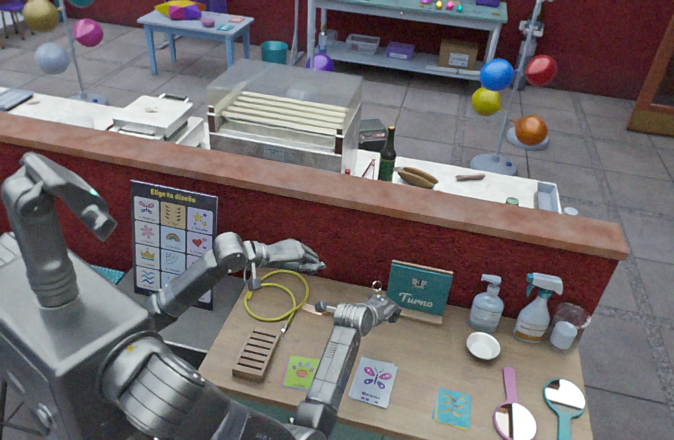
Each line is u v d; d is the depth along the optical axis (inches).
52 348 29.48
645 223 135.31
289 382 51.81
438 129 171.88
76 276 32.64
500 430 48.65
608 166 158.89
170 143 64.85
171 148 63.87
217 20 185.96
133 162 61.54
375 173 80.66
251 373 51.20
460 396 51.77
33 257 29.76
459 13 176.70
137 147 63.54
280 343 55.81
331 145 68.92
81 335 30.38
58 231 30.17
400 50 198.47
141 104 78.59
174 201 57.38
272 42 196.24
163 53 211.79
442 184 79.32
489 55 183.08
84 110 91.49
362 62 196.18
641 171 157.68
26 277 33.87
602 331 103.67
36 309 31.73
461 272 59.64
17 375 33.65
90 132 65.79
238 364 52.30
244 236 64.42
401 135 166.69
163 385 29.48
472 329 59.17
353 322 44.67
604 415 88.13
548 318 56.11
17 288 33.02
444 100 191.59
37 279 30.56
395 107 183.91
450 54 192.13
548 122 181.88
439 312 59.53
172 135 76.92
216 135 69.81
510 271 57.96
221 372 52.37
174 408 29.60
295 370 53.01
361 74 207.08
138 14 232.06
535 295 59.00
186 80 191.09
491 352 56.55
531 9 188.79
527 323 56.44
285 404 50.16
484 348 56.94
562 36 196.56
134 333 31.63
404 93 194.46
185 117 78.31
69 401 29.68
